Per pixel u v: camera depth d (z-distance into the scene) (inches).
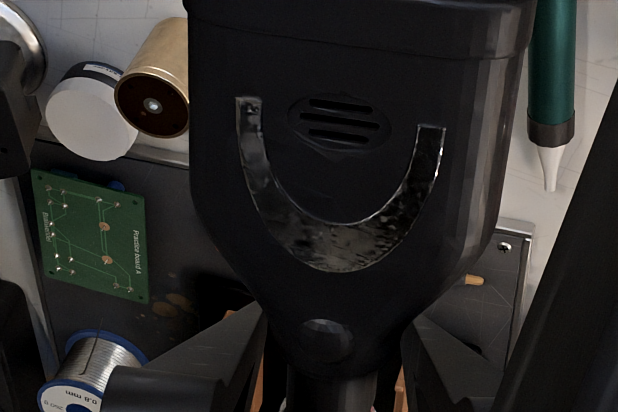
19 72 17.85
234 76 9.36
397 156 9.44
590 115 21.34
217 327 10.85
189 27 9.41
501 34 8.78
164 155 24.78
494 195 9.72
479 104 9.13
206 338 10.58
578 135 21.69
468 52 8.84
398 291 10.18
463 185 9.52
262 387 27.97
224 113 9.56
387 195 9.65
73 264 26.97
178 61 21.78
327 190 9.73
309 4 8.85
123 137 23.65
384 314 10.38
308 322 10.57
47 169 25.89
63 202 25.71
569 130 20.94
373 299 10.28
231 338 10.64
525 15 8.80
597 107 21.18
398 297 10.23
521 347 2.71
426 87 9.07
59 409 28.82
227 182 9.91
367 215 9.79
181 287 27.15
